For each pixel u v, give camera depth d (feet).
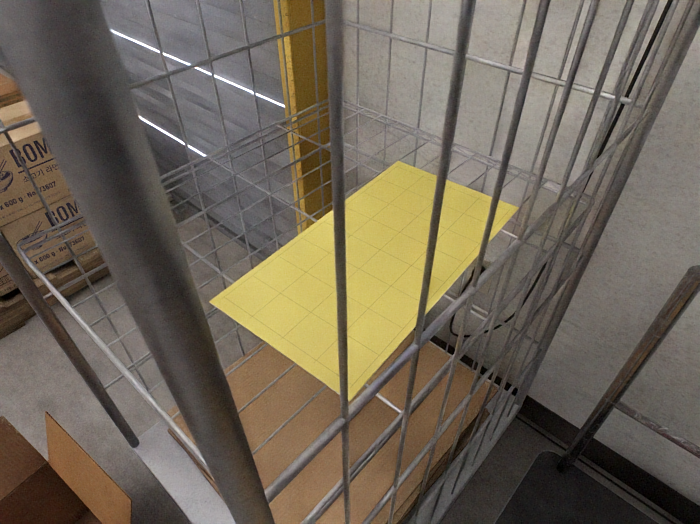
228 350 5.373
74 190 0.400
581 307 3.597
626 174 2.570
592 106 1.506
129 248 0.437
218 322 5.674
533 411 4.607
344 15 3.704
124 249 0.436
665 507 4.063
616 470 4.240
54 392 4.999
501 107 2.892
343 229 0.737
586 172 1.908
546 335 3.564
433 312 4.900
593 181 3.029
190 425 0.678
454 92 0.806
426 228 2.526
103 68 0.344
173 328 0.524
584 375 3.930
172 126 6.385
